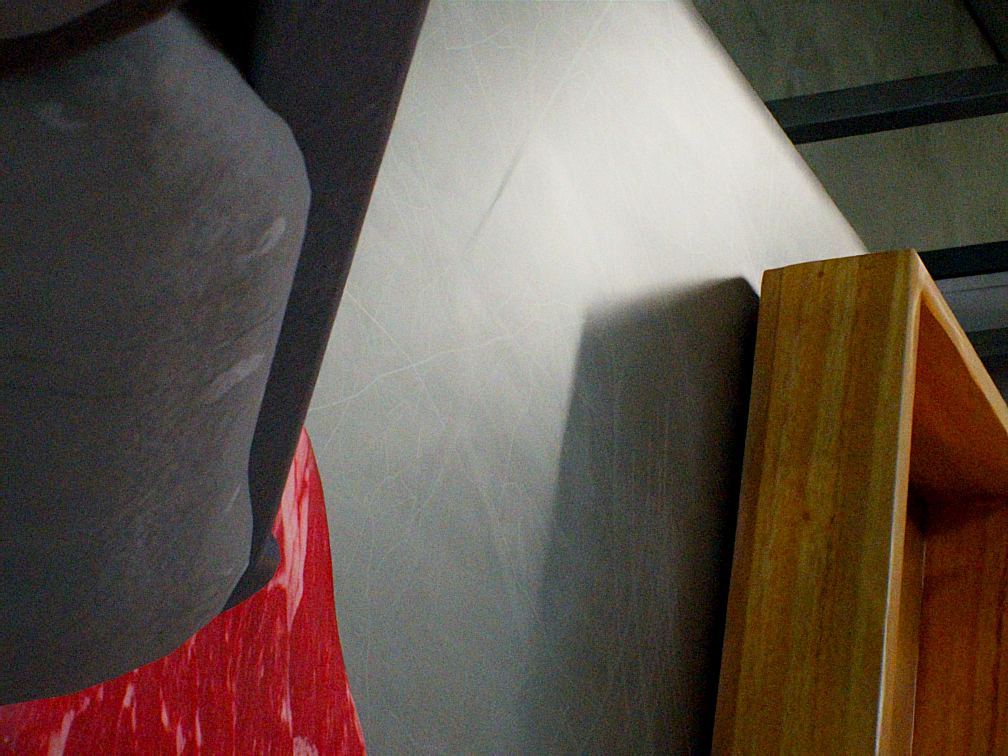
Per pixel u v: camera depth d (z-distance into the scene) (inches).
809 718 26.39
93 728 16.16
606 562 25.24
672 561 26.75
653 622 26.11
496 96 24.24
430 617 21.82
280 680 18.25
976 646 32.28
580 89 26.06
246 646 17.88
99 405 1.98
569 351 25.04
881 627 26.60
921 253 126.08
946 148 159.37
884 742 26.09
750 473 28.44
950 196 158.90
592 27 26.53
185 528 2.31
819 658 26.73
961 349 30.37
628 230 26.75
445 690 21.90
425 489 22.01
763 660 27.03
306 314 2.10
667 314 27.44
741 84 30.39
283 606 18.41
